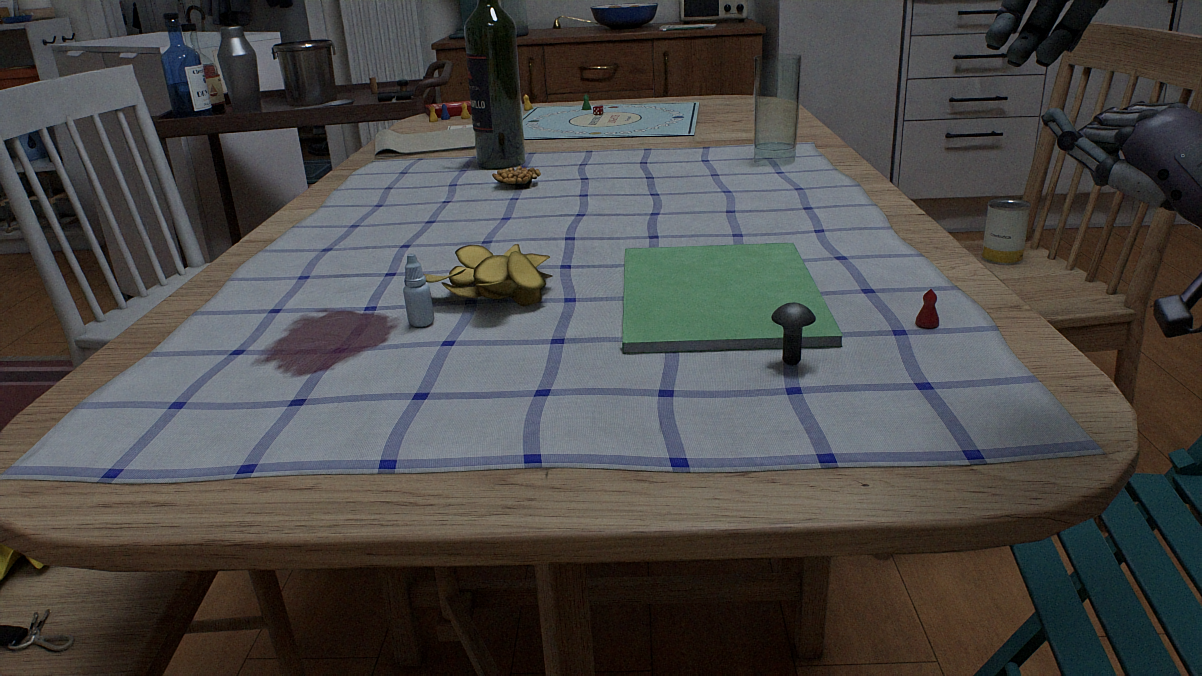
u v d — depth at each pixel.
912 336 0.678
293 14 5.380
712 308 0.724
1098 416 0.554
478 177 1.236
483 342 0.708
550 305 0.774
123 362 0.708
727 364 0.649
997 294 0.749
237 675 1.375
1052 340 0.660
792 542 0.470
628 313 0.723
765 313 0.709
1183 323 0.583
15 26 3.231
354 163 1.371
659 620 1.448
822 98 3.006
